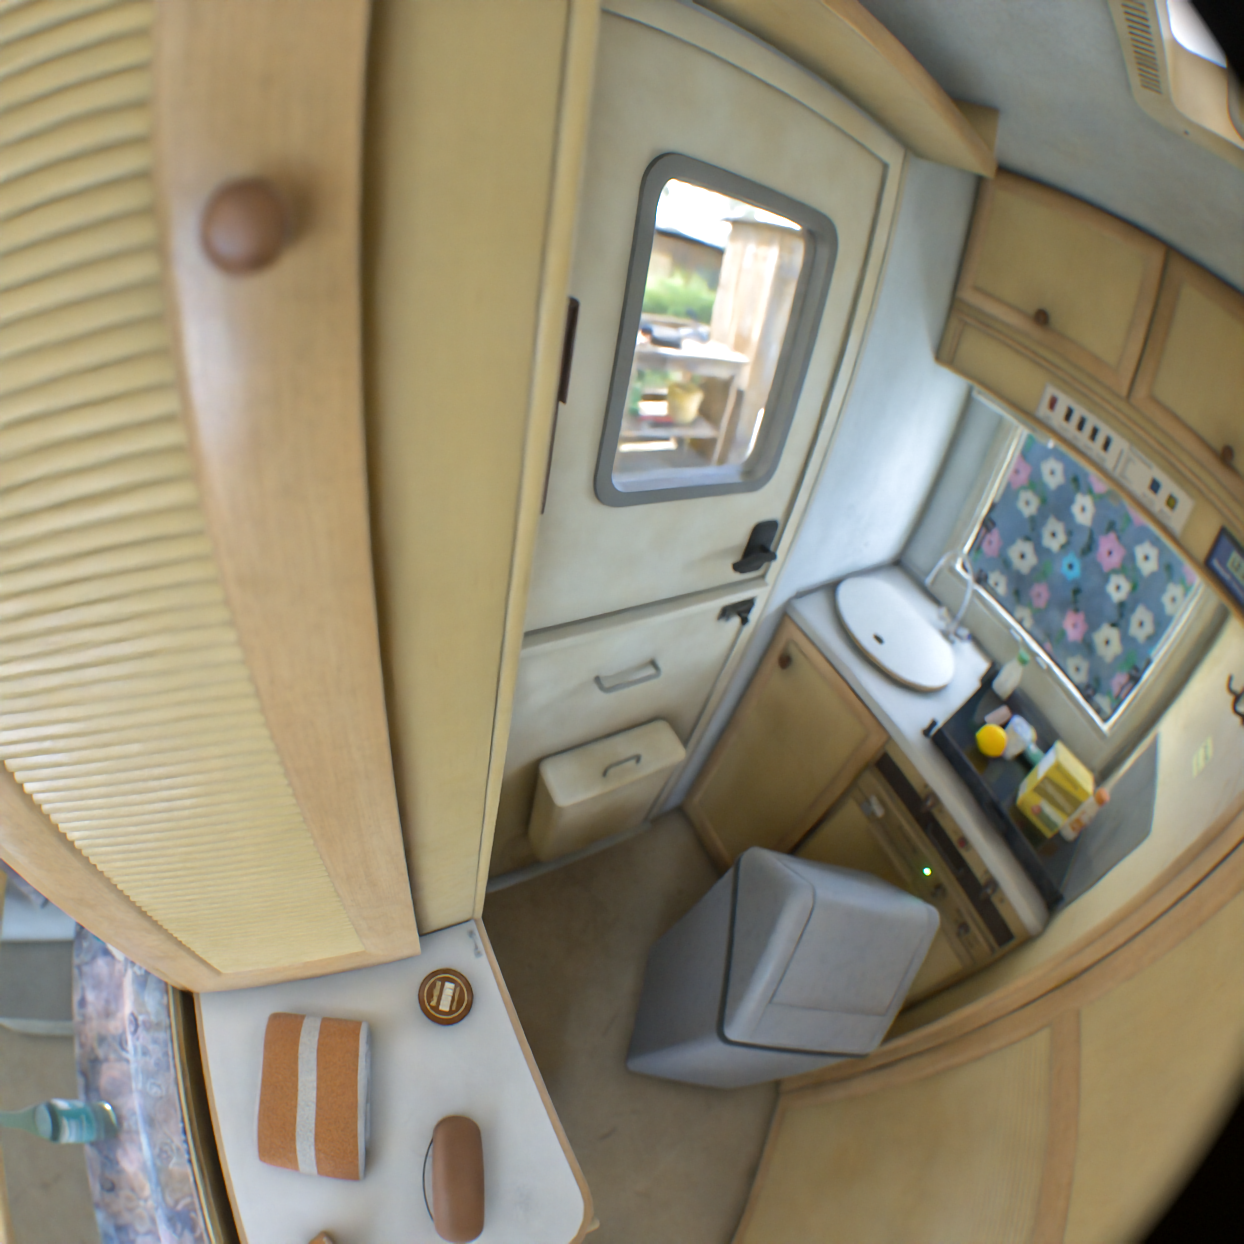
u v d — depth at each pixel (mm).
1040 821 590
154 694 226
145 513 176
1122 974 226
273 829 325
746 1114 920
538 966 1273
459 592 291
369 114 140
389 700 321
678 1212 731
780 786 1214
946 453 1102
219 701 244
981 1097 359
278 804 308
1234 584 239
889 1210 354
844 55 329
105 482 160
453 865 509
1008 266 595
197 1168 329
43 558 162
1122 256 341
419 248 178
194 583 202
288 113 112
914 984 751
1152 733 512
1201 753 264
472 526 268
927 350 817
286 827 328
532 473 262
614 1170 839
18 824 230
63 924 874
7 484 139
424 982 562
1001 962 543
